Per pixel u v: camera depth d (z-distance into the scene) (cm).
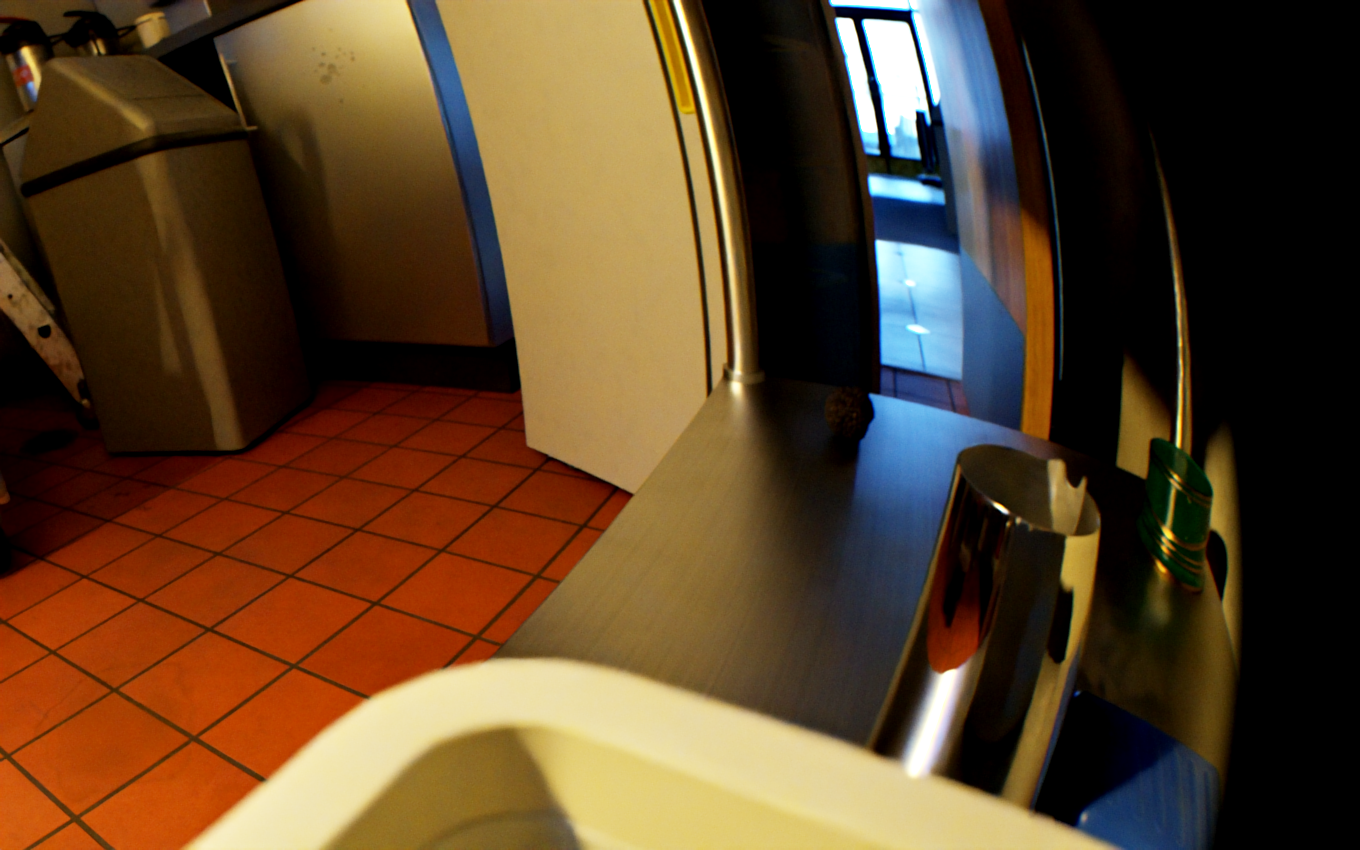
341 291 152.0
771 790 6.1
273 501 124.6
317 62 123.6
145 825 69.9
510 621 75.7
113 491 153.2
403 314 140.7
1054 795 8.4
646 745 7.8
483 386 139.0
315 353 177.6
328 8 113.4
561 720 8.9
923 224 176.0
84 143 132.7
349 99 122.9
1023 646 7.9
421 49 103.4
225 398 143.4
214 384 143.0
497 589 81.6
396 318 142.8
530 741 9.3
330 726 72.8
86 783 78.2
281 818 9.5
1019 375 27.5
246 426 147.0
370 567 96.2
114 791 75.7
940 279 110.0
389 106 116.4
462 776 9.8
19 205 246.4
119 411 163.8
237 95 145.6
